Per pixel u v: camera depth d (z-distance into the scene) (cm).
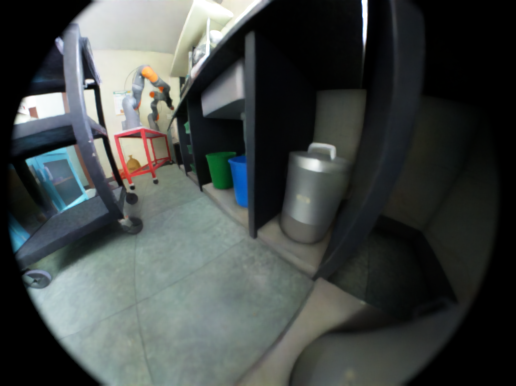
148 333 11.4
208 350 12.2
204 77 37.2
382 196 12.4
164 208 68.8
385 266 26.3
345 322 13.4
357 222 16.6
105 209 32.4
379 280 22.6
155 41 73.4
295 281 30.9
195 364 8.6
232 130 94.8
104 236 35.5
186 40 70.5
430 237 18.9
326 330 13.2
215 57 24.8
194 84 41.8
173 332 14.1
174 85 157.9
